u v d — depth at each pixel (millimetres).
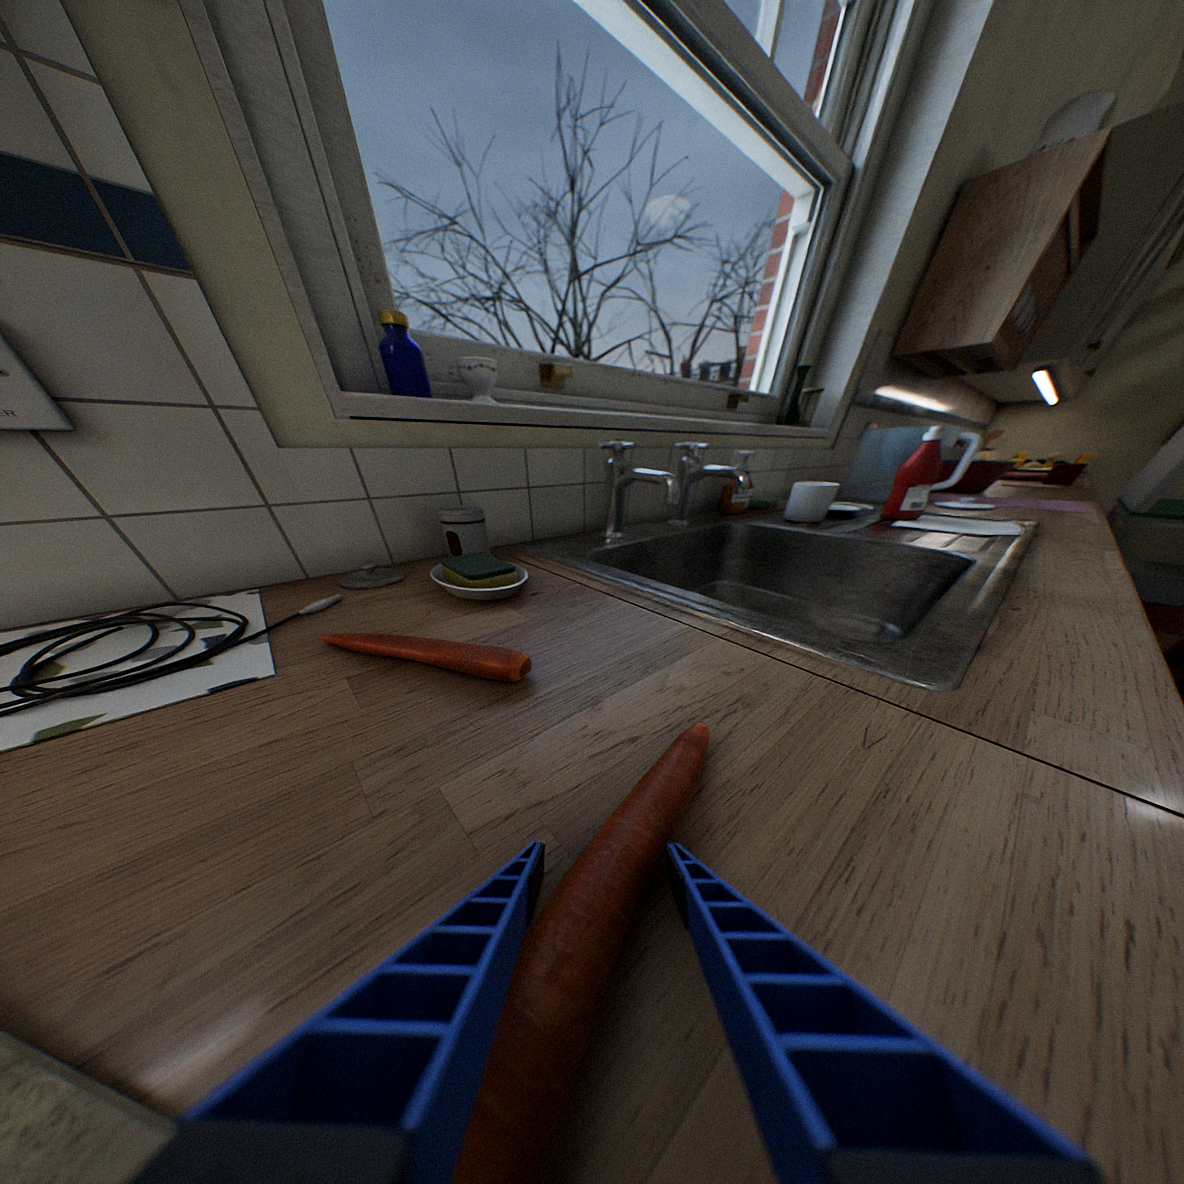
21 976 103
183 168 253
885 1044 51
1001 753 178
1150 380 2052
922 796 156
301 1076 52
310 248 365
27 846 137
